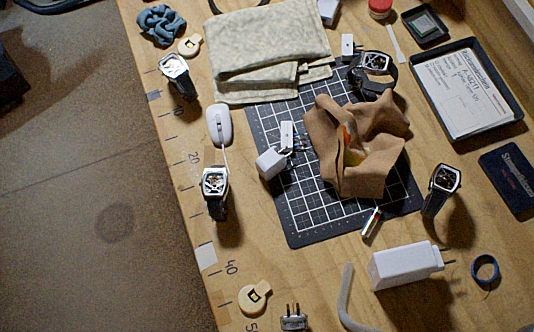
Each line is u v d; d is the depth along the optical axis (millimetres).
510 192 754
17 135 1866
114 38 2017
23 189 1775
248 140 837
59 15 2086
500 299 708
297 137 830
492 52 854
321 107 779
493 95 830
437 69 858
